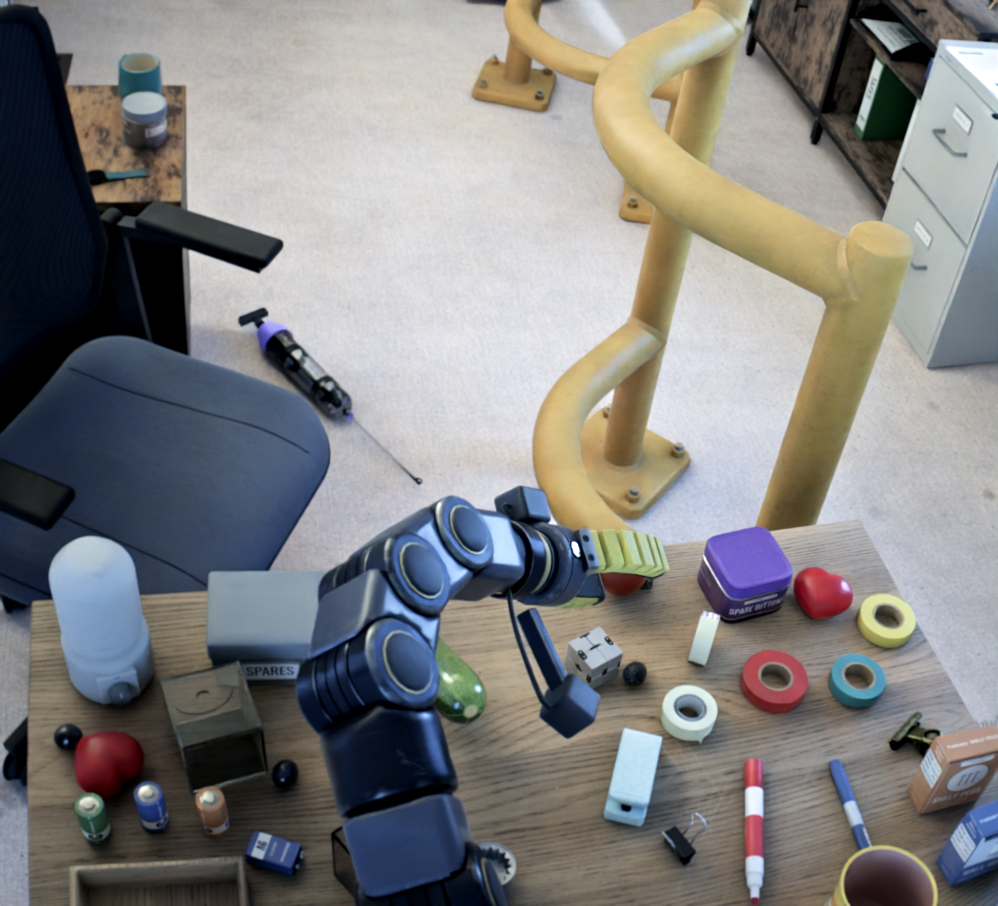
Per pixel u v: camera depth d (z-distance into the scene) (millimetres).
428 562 584
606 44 4196
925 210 3086
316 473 1761
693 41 1907
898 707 1289
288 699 1099
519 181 3352
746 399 2829
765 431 2753
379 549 572
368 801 488
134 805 952
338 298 2750
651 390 2408
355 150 3273
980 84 2866
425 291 2856
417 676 530
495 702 1168
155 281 2028
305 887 944
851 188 3776
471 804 1064
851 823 1141
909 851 1137
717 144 3800
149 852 920
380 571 561
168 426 1699
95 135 2049
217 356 2484
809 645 1334
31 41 1493
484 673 1193
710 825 1112
